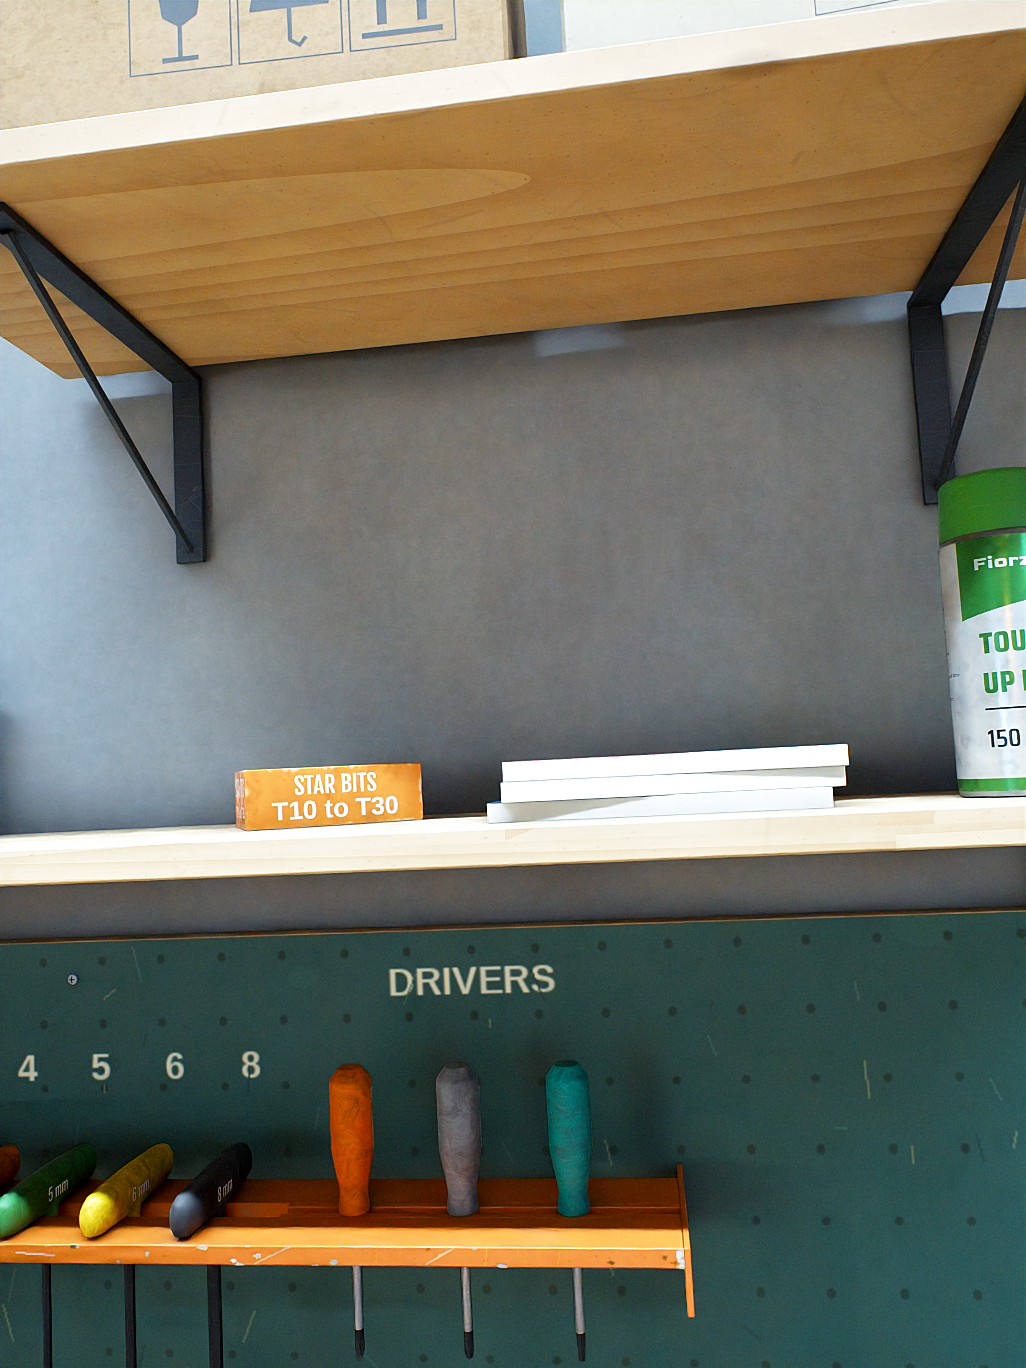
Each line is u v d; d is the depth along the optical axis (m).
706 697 0.782
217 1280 0.691
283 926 0.811
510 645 0.804
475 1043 0.761
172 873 0.576
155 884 0.827
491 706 0.803
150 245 0.643
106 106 0.561
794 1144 0.727
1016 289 0.775
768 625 0.780
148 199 0.593
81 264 0.662
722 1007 0.740
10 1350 0.789
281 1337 0.763
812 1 0.531
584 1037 0.751
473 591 0.811
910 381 0.780
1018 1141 0.708
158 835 0.668
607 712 0.791
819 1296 0.717
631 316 0.779
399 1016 0.769
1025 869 0.744
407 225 0.635
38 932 0.837
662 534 0.796
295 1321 0.762
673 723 0.784
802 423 0.788
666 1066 0.742
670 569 0.793
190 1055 0.788
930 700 0.761
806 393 0.789
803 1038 0.731
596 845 0.547
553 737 0.795
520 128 0.545
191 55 0.559
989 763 0.596
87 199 0.590
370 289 0.715
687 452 0.798
